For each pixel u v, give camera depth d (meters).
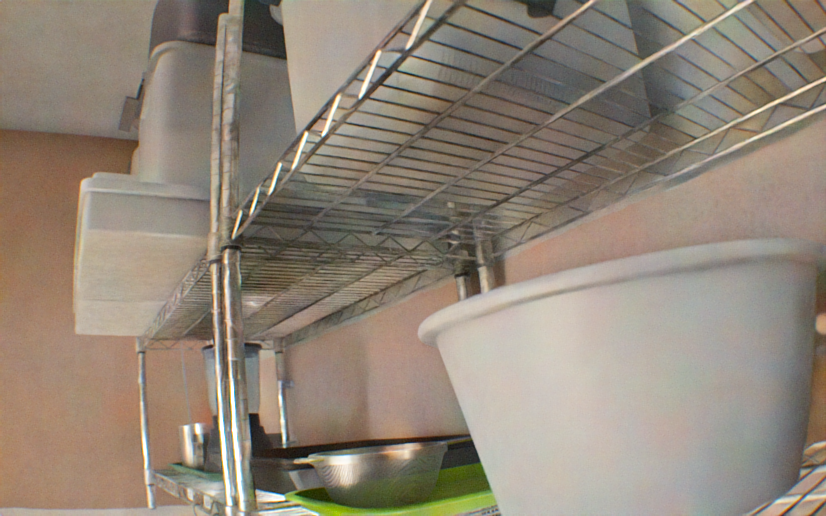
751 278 0.313
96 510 1.894
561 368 0.341
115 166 2.311
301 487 0.703
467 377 0.410
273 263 0.984
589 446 0.335
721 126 0.624
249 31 1.053
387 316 1.315
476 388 0.401
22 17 1.458
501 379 0.375
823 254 0.334
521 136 0.611
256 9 1.073
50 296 2.025
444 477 0.778
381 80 0.430
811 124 0.550
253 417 1.169
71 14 1.525
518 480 0.379
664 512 0.315
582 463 0.338
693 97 0.545
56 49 1.668
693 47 0.689
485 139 0.617
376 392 1.340
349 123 0.553
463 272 1.030
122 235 0.769
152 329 1.372
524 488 0.375
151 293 1.099
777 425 0.318
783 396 0.320
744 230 0.631
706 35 0.670
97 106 2.072
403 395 1.243
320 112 0.522
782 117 0.583
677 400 0.313
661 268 0.305
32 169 2.091
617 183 0.801
